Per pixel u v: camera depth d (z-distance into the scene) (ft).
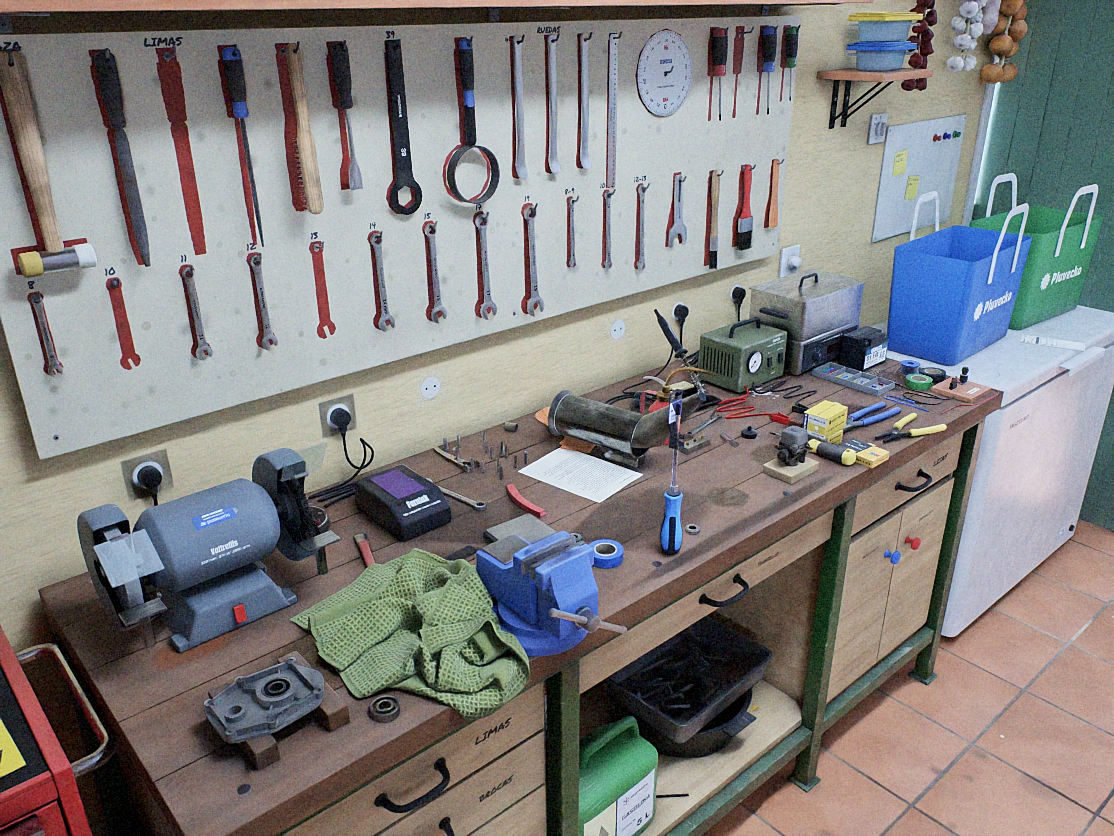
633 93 6.552
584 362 7.284
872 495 6.657
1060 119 9.953
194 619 4.395
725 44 6.863
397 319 5.812
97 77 4.278
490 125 5.823
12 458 4.677
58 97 4.199
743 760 6.762
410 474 5.631
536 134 6.089
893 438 6.436
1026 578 9.988
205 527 4.356
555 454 6.304
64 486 4.893
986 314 8.335
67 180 4.329
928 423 6.725
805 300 7.293
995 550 8.854
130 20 4.416
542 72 5.964
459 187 5.813
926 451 6.627
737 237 7.872
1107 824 7.001
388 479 5.570
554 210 6.401
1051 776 7.438
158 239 4.688
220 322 5.044
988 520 8.456
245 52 4.686
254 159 4.888
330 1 4.236
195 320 4.904
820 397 7.184
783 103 7.720
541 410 6.964
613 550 5.131
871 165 9.173
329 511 5.627
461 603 4.465
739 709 7.152
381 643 4.412
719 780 6.590
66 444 4.701
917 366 7.566
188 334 4.946
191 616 4.412
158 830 4.894
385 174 5.436
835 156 8.707
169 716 4.012
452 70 5.518
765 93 7.524
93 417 4.749
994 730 7.912
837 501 5.931
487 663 4.284
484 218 5.943
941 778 7.432
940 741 7.800
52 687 5.197
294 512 4.745
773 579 7.151
